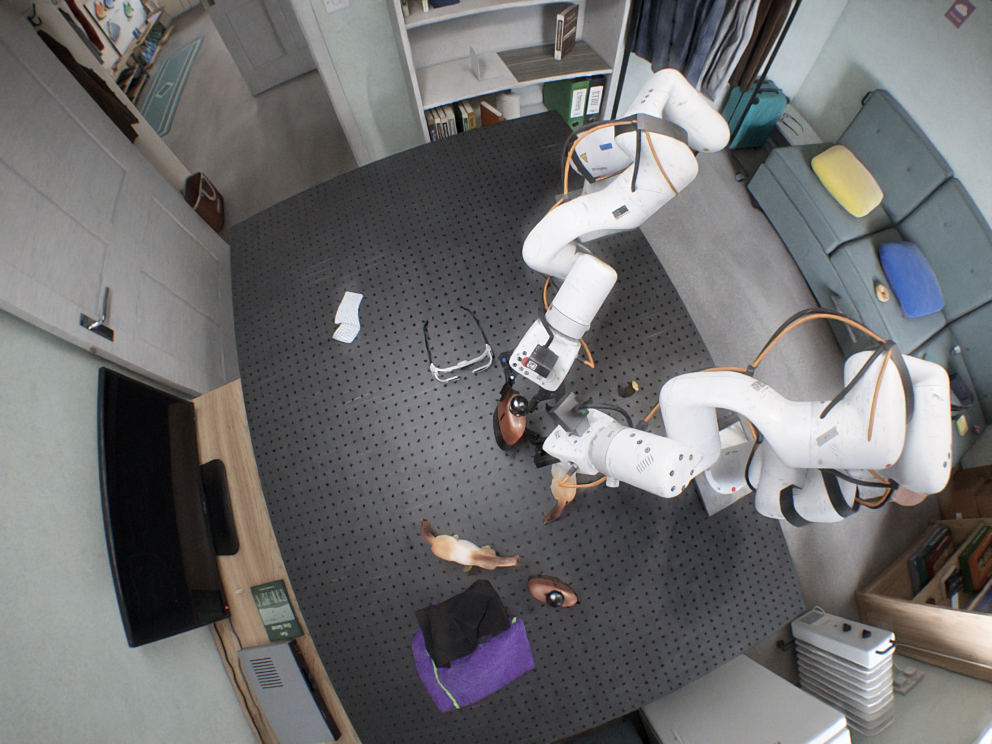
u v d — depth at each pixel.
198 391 1.367
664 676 0.779
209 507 1.136
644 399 0.983
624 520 0.902
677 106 0.554
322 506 0.925
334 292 1.089
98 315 0.880
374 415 0.988
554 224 0.659
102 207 0.940
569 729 0.748
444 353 1.031
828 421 0.392
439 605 0.826
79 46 0.931
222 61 2.884
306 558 0.886
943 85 1.027
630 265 1.089
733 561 0.856
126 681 0.597
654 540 0.885
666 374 0.999
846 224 1.570
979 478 1.287
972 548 1.036
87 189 0.858
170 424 1.031
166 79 2.935
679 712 1.091
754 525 0.879
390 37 1.224
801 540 1.556
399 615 0.847
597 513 0.909
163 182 1.392
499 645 0.777
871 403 0.357
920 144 1.220
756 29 1.098
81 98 0.795
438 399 1.003
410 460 0.955
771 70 1.815
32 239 0.622
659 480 0.485
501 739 0.744
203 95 2.699
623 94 1.867
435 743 0.740
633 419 0.970
